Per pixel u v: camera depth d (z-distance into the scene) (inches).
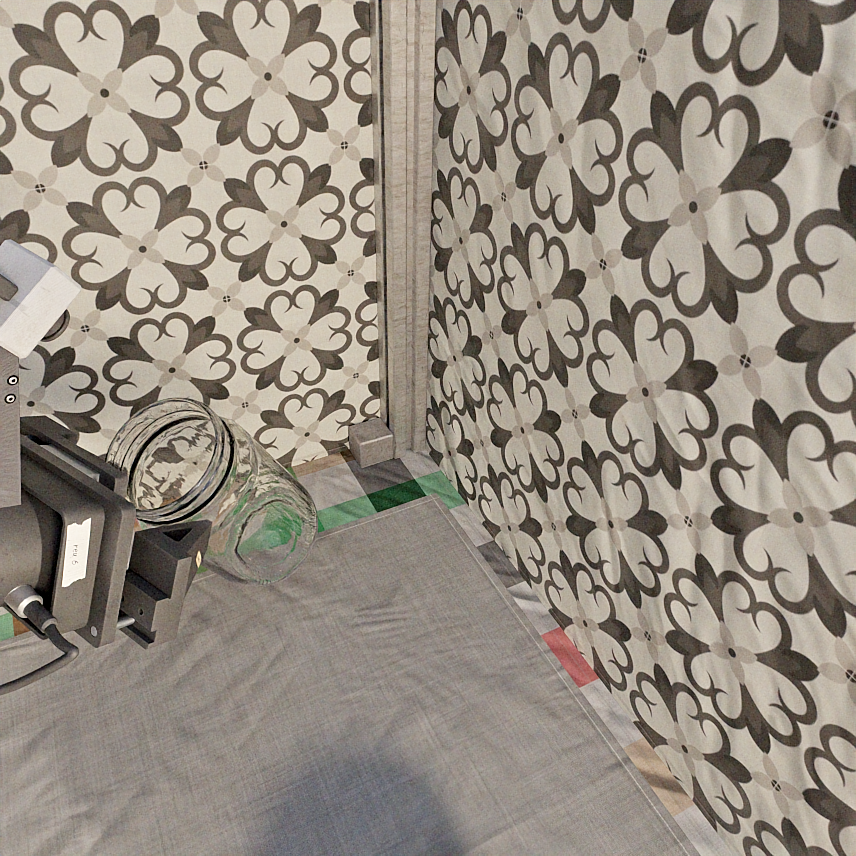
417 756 22.16
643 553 20.15
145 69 20.85
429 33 22.35
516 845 20.27
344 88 23.70
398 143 23.97
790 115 12.66
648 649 21.24
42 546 12.44
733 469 16.20
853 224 12.18
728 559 17.14
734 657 17.91
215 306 26.08
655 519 19.24
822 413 13.73
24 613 12.13
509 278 22.53
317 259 26.84
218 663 24.49
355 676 24.21
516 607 26.49
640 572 20.53
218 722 22.88
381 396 31.84
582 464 21.70
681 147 15.02
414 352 29.63
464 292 25.50
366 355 30.46
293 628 25.61
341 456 32.73
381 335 29.71
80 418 26.21
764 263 13.97
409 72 23.13
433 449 32.31
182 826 20.48
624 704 23.36
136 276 24.17
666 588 19.64
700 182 14.83
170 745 22.28
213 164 23.21
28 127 20.37
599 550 22.17
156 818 20.63
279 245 25.84
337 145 24.69
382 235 26.83
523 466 25.10
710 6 13.49
